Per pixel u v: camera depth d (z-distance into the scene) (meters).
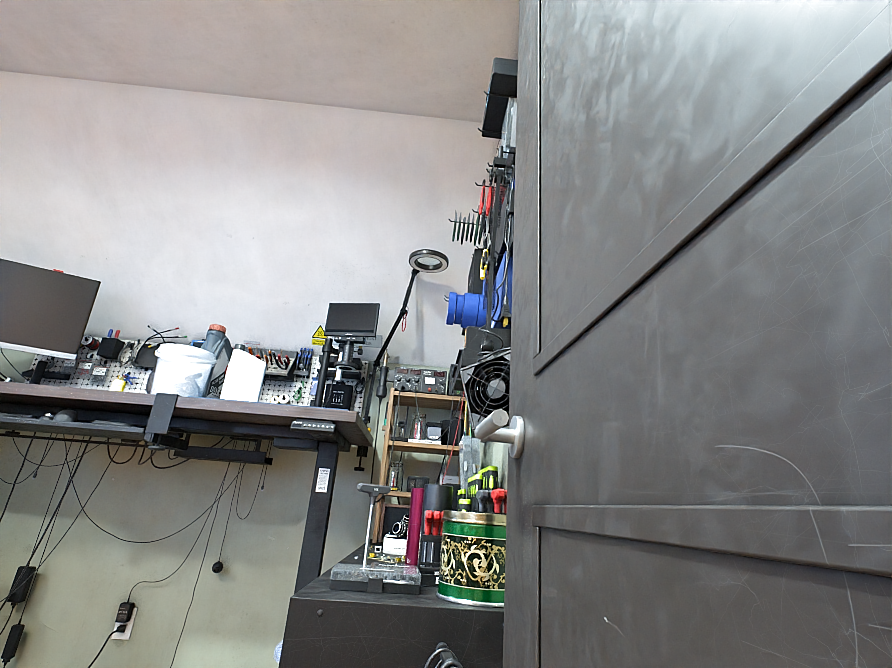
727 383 0.224
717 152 0.251
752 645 0.192
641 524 0.278
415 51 1.706
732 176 0.230
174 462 2.215
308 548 1.705
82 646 1.939
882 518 0.143
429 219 2.160
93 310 2.345
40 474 2.158
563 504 0.416
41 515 2.099
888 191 0.157
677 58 0.304
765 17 0.225
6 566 2.021
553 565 0.424
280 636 1.998
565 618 0.384
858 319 0.162
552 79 0.621
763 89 0.221
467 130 2.008
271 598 2.045
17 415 1.630
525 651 0.474
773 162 0.206
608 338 0.361
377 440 2.314
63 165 2.069
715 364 0.234
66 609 1.981
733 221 0.232
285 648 0.714
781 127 0.202
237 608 2.024
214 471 2.213
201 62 1.815
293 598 0.738
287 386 2.357
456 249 2.216
